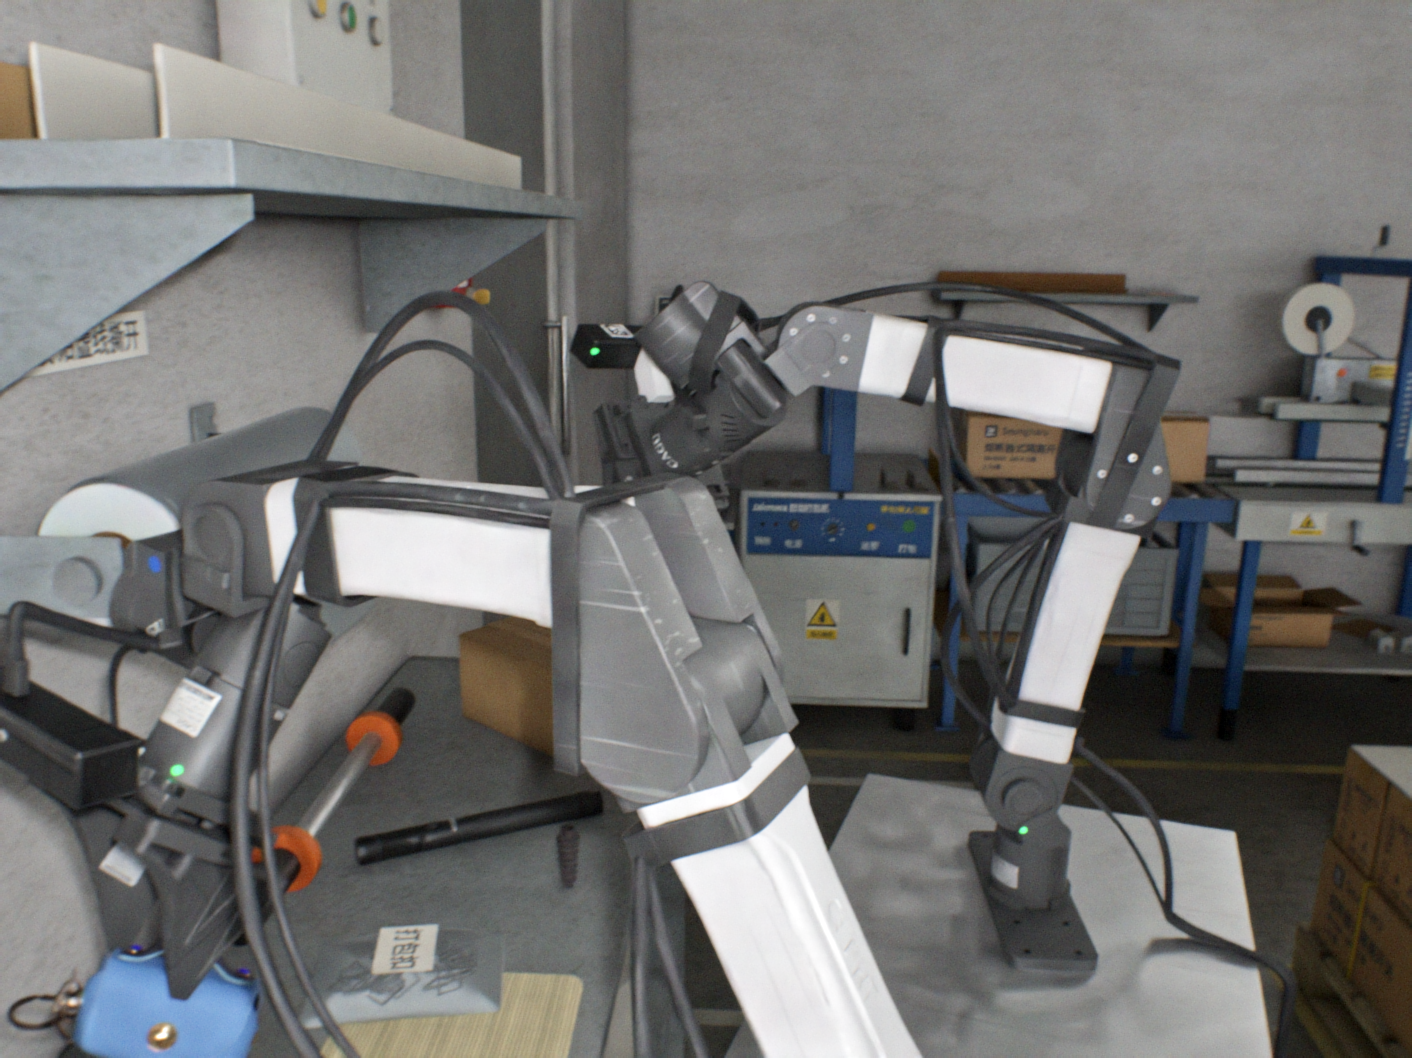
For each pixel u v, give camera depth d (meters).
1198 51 3.551
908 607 3.380
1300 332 3.401
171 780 0.560
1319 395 3.432
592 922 0.993
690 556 0.517
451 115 1.760
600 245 3.266
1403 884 1.975
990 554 3.465
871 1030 0.495
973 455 3.510
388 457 1.517
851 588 3.376
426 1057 0.820
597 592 0.466
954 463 3.842
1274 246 3.683
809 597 3.391
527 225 1.373
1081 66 3.585
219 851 0.569
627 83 3.684
